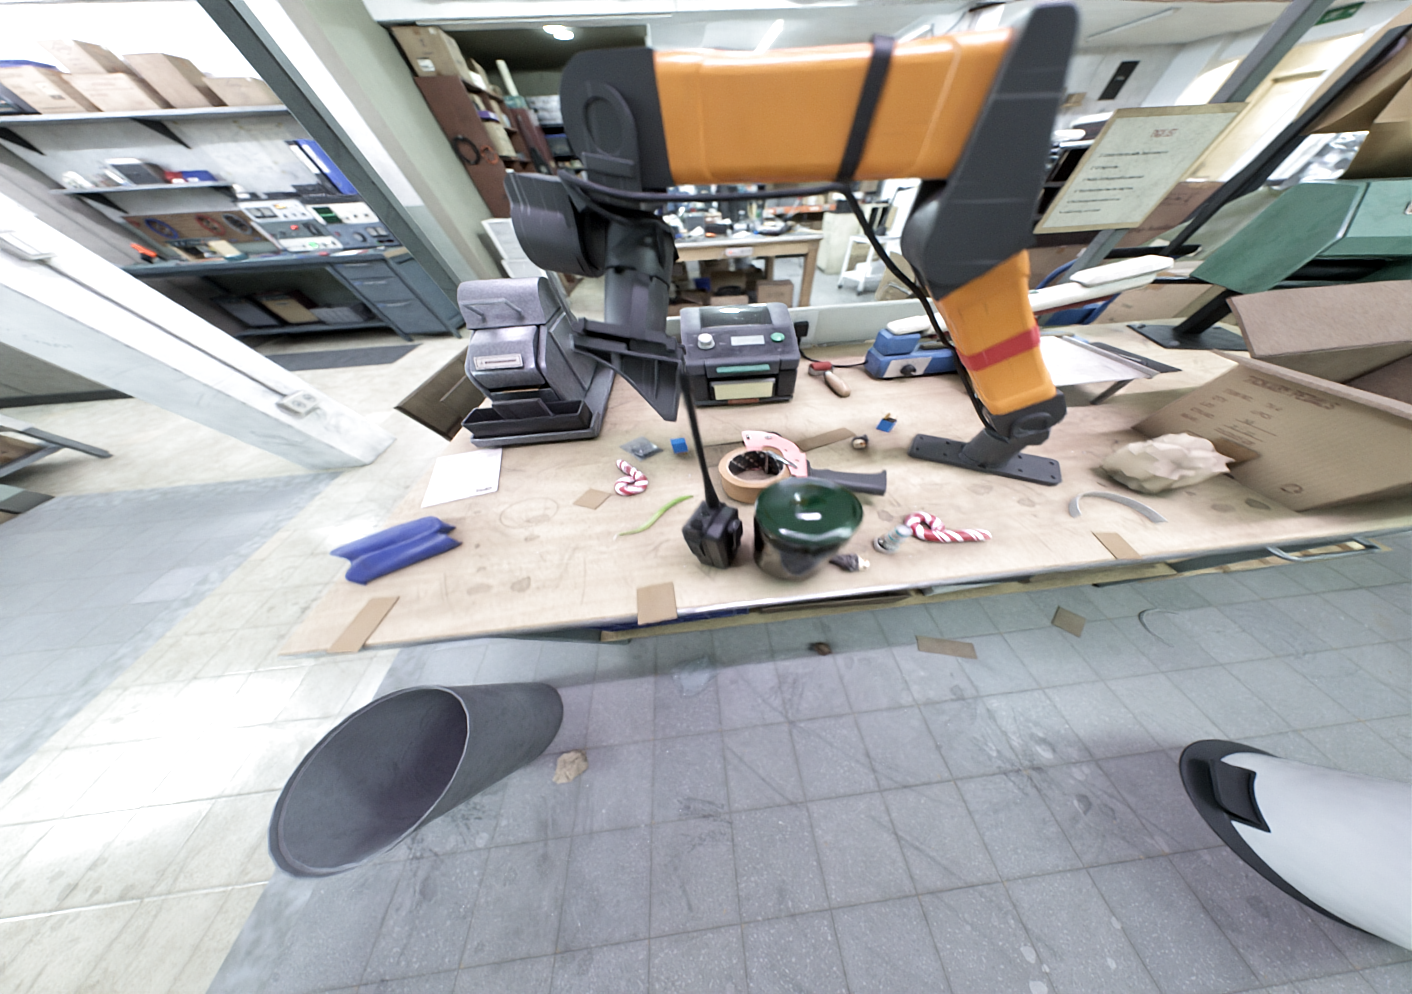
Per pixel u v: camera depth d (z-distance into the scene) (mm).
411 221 506
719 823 747
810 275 2633
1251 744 810
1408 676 900
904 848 709
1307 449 359
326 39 2010
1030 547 354
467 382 1026
